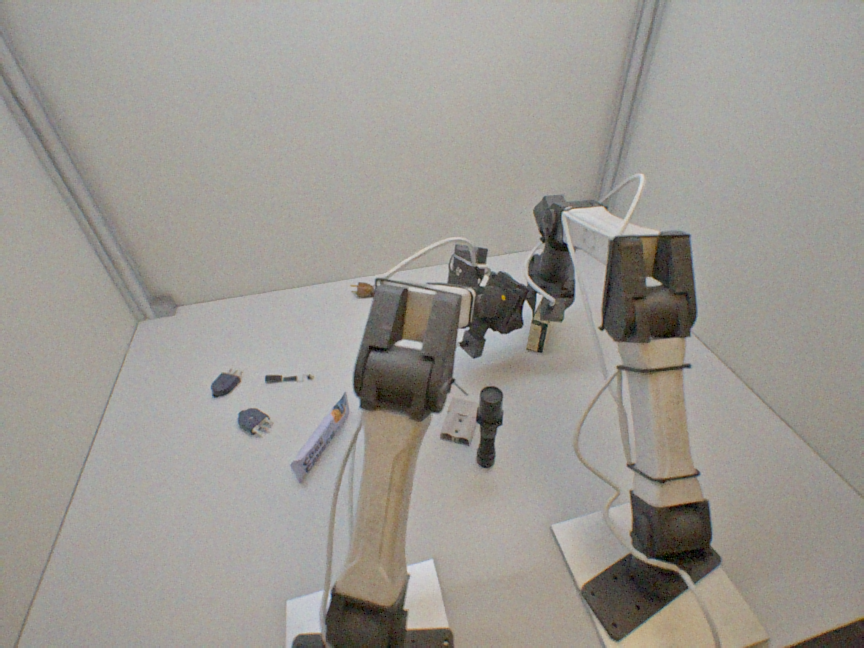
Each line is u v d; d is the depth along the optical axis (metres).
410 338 0.498
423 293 0.489
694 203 0.926
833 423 0.728
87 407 0.802
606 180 1.139
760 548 0.648
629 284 0.519
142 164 0.878
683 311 0.526
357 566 0.453
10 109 0.742
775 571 0.624
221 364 0.940
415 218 1.109
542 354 0.951
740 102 0.786
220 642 0.569
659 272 0.553
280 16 0.789
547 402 0.854
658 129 0.987
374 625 0.450
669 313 0.525
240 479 0.740
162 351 0.972
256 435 0.805
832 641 0.564
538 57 0.944
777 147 0.736
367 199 1.045
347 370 0.923
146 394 0.880
